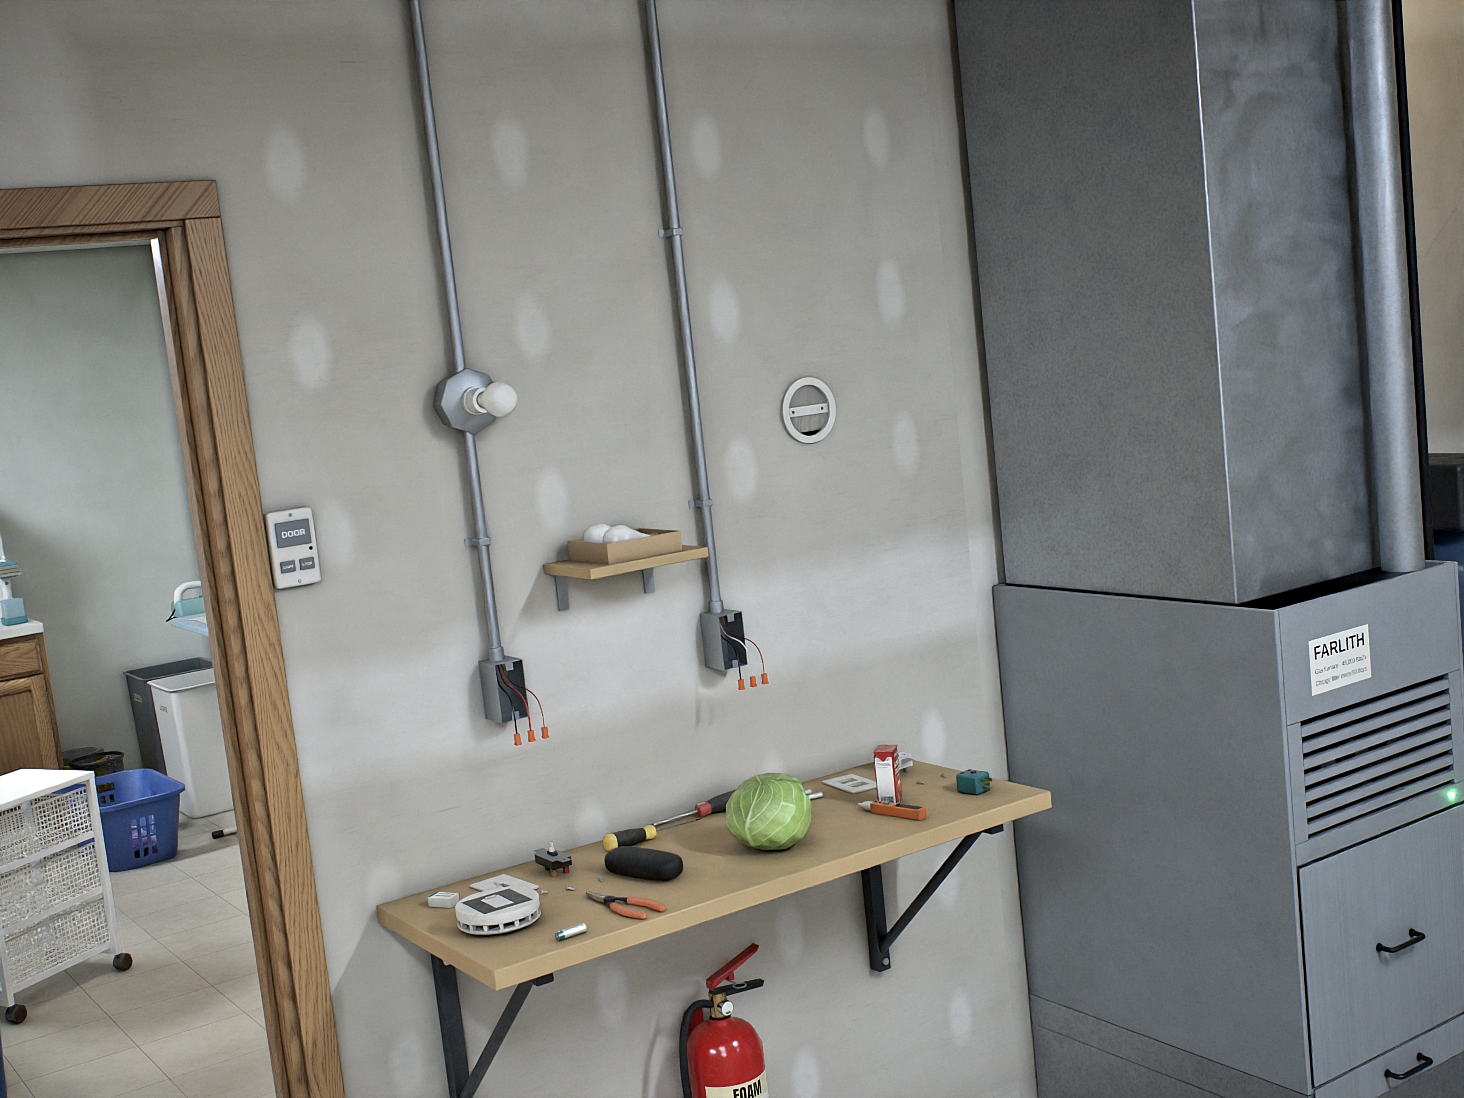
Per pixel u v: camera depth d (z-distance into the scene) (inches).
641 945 127.16
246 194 108.74
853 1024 138.49
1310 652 122.96
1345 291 129.64
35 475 299.47
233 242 108.42
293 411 111.00
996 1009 147.02
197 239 106.70
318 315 111.65
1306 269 127.07
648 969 127.58
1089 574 136.06
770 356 131.35
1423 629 130.18
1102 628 134.70
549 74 120.08
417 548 116.10
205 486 108.75
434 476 116.57
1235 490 123.78
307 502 111.76
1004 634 144.20
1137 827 134.94
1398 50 131.85
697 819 126.09
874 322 136.73
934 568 141.20
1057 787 141.78
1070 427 135.26
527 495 120.48
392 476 114.91
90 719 306.26
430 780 117.32
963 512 142.67
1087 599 135.56
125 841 259.98
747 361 130.21
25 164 101.47
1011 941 147.65
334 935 113.99
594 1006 125.16
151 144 105.40
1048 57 131.09
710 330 128.27
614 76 122.92
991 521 144.42
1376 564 133.05
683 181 126.44
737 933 131.87
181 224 106.59
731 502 129.93
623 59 123.26
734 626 128.91
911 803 125.55
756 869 114.24
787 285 131.95
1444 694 132.46
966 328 142.03
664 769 127.63
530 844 121.74
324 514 112.42
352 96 112.30
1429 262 175.80
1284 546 126.99
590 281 122.53
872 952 138.60
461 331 116.12
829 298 134.19
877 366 137.08
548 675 121.98
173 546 313.05
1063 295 133.67
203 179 107.22
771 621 132.42
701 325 127.82
